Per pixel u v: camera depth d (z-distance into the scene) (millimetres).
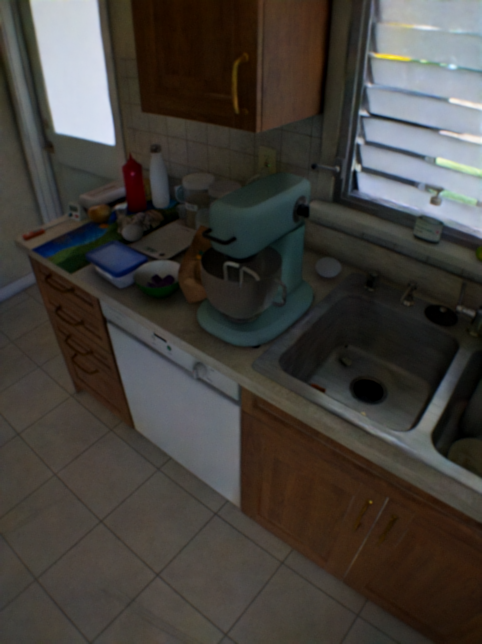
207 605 1386
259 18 827
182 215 1637
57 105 2195
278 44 908
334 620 1341
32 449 1878
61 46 1917
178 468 1828
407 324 1198
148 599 1397
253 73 906
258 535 1594
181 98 1074
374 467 930
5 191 2490
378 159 1174
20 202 2605
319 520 1217
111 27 1506
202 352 1071
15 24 1971
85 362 1807
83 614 1343
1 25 1932
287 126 1278
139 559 1511
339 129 1181
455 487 772
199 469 1611
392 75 1021
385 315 1232
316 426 927
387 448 848
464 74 941
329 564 1335
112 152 2072
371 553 1129
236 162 1482
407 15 916
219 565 1501
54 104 2208
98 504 1682
